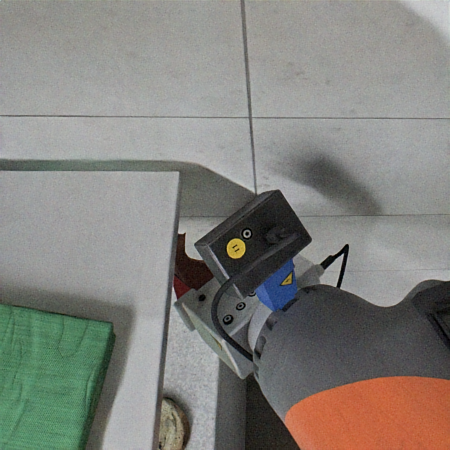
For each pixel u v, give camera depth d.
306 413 0.368
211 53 0.381
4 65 0.382
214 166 0.515
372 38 0.375
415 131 0.478
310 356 0.388
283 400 0.394
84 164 0.502
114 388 0.393
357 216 0.626
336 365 0.370
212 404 0.776
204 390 0.785
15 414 0.361
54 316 0.395
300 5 0.346
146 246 0.448
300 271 0.494
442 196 0.592
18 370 0.373
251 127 0.461
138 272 0.437
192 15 0.349
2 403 0.362
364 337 0.376
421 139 0.490
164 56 0.381
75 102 0.422
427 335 0.363
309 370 0.381
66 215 0.456
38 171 0.474
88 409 0.368
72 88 0.407
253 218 0.411
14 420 0.359
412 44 0.382
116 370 0.399
